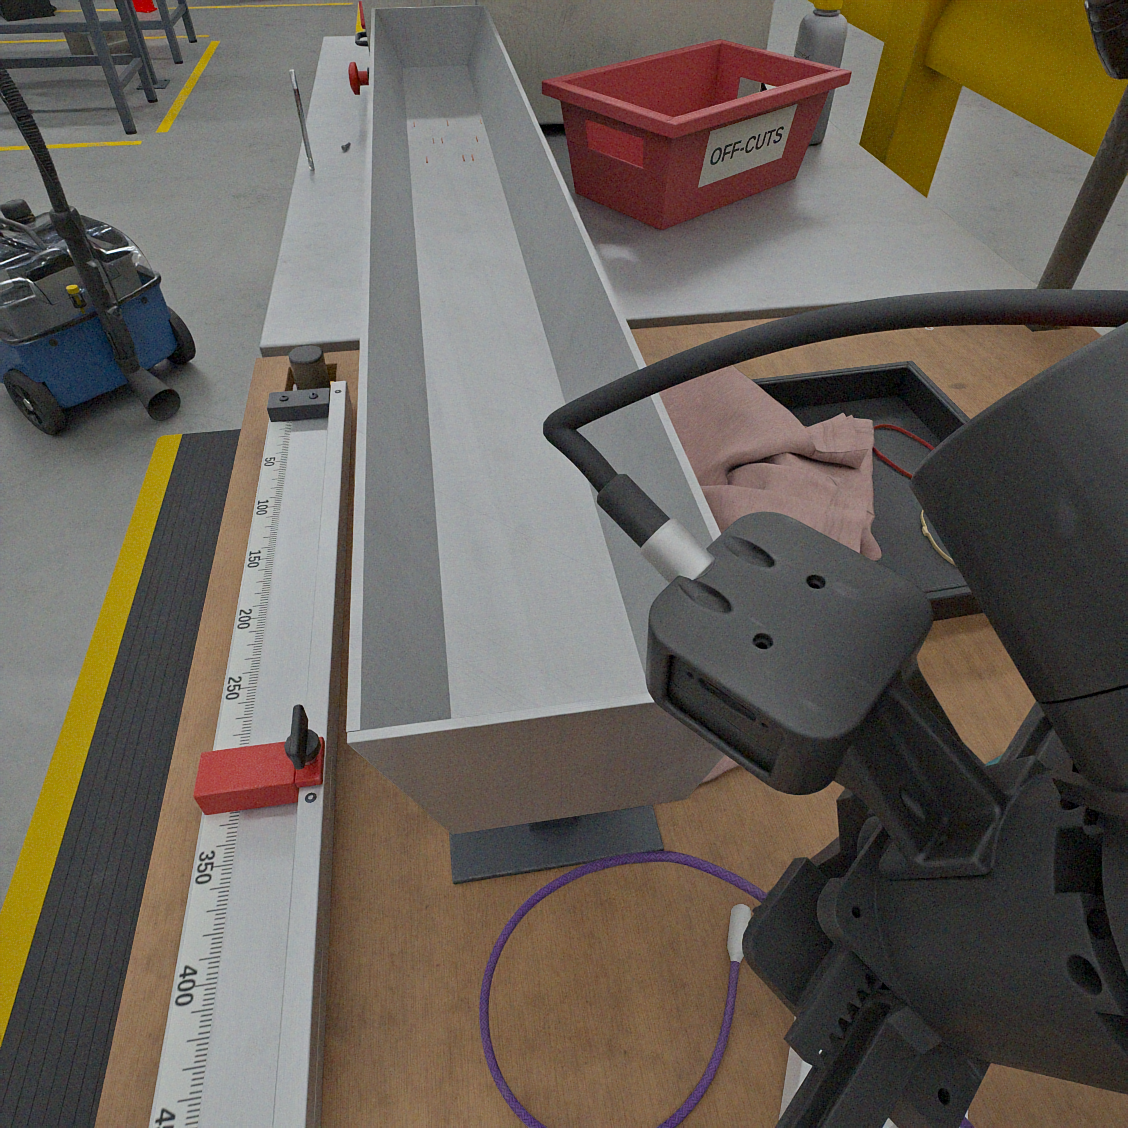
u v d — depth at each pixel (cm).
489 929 35.3
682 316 75.5
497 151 75.3
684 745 26.6
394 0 97.3
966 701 44.1
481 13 95.9
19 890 115.1
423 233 63.9
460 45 98.5
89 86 406.0
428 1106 30.6
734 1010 33.0
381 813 39.2
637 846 37.6
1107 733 11.0
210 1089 29.9
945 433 59.9
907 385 63.7
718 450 58.0
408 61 98.8
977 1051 16.1
